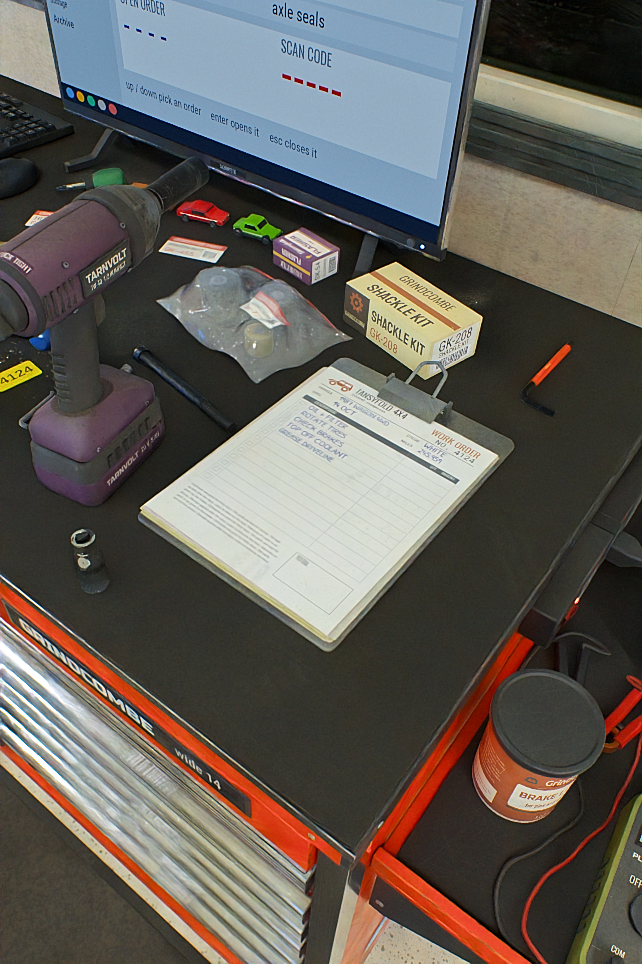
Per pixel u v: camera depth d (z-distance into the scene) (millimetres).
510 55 2705
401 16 837
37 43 1843
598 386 913
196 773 661
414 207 965
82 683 733
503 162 1284
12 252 575
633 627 871
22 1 1764
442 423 848
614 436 853
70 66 1200
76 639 655
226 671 634
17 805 1589
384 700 622
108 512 746
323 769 580
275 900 833
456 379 911
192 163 737
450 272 1074
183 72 1068
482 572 715
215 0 970
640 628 871
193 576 698
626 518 839
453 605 688
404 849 696
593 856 699
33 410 735
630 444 845
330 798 566
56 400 713
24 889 1481
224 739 593
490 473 800
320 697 621
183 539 715
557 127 1206
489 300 1030
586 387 910
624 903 638
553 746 639
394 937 1456
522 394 884
